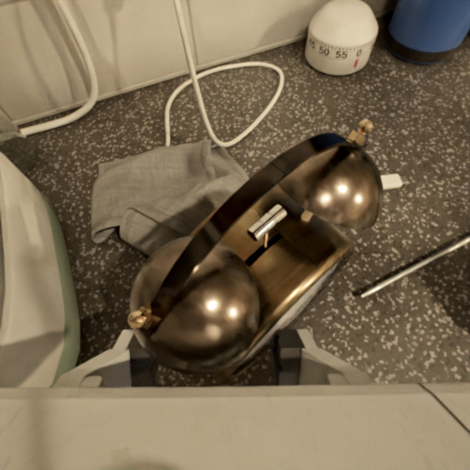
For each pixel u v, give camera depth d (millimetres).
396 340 213
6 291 155
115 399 82
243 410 80
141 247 243
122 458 66
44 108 324
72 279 234
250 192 86
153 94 338
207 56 345
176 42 320
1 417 76
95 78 293
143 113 325
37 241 198
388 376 203
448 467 66
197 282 97
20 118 323
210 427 75
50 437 71
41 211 224
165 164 269
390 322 219
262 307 124
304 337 130
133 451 68
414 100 316
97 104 335
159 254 109
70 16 247
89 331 225
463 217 253
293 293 123
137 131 314
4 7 246
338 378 104
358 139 120
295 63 351
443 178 272
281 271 127
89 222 267
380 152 288
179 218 234
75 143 310
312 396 85
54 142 312
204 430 74
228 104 325
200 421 76
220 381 144
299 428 75
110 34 291
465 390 88
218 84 340
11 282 157
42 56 284
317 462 66
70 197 280
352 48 309
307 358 120
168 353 99
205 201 239
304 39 371
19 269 166
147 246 240
